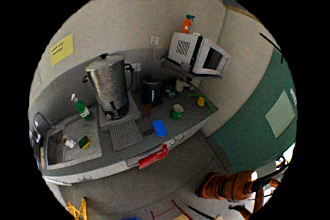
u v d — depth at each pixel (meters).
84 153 0.367
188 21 0.339
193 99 0.890
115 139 0.476
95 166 0.343
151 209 0.691
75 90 0.413
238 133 0.909
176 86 0.902
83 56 0.296
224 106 1.088
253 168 0.598
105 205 0.528
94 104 0.630
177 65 0.568
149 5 0.210
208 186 0.784
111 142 0.472
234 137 0.984
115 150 0.433
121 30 0.322
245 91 0.708
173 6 0.252
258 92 0.509
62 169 0.188
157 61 0.647
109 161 0.394
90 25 0.146
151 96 0.650
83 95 0.499
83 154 0.359
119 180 0.914
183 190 0.959
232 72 0.781
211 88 1.198
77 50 0.225
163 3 0.213
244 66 0.583
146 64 0.657
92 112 0.574
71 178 0.309
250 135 0.717
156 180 1.034
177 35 0.446
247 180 0.320
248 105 0.692
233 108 0.954
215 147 1.388
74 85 0.381
